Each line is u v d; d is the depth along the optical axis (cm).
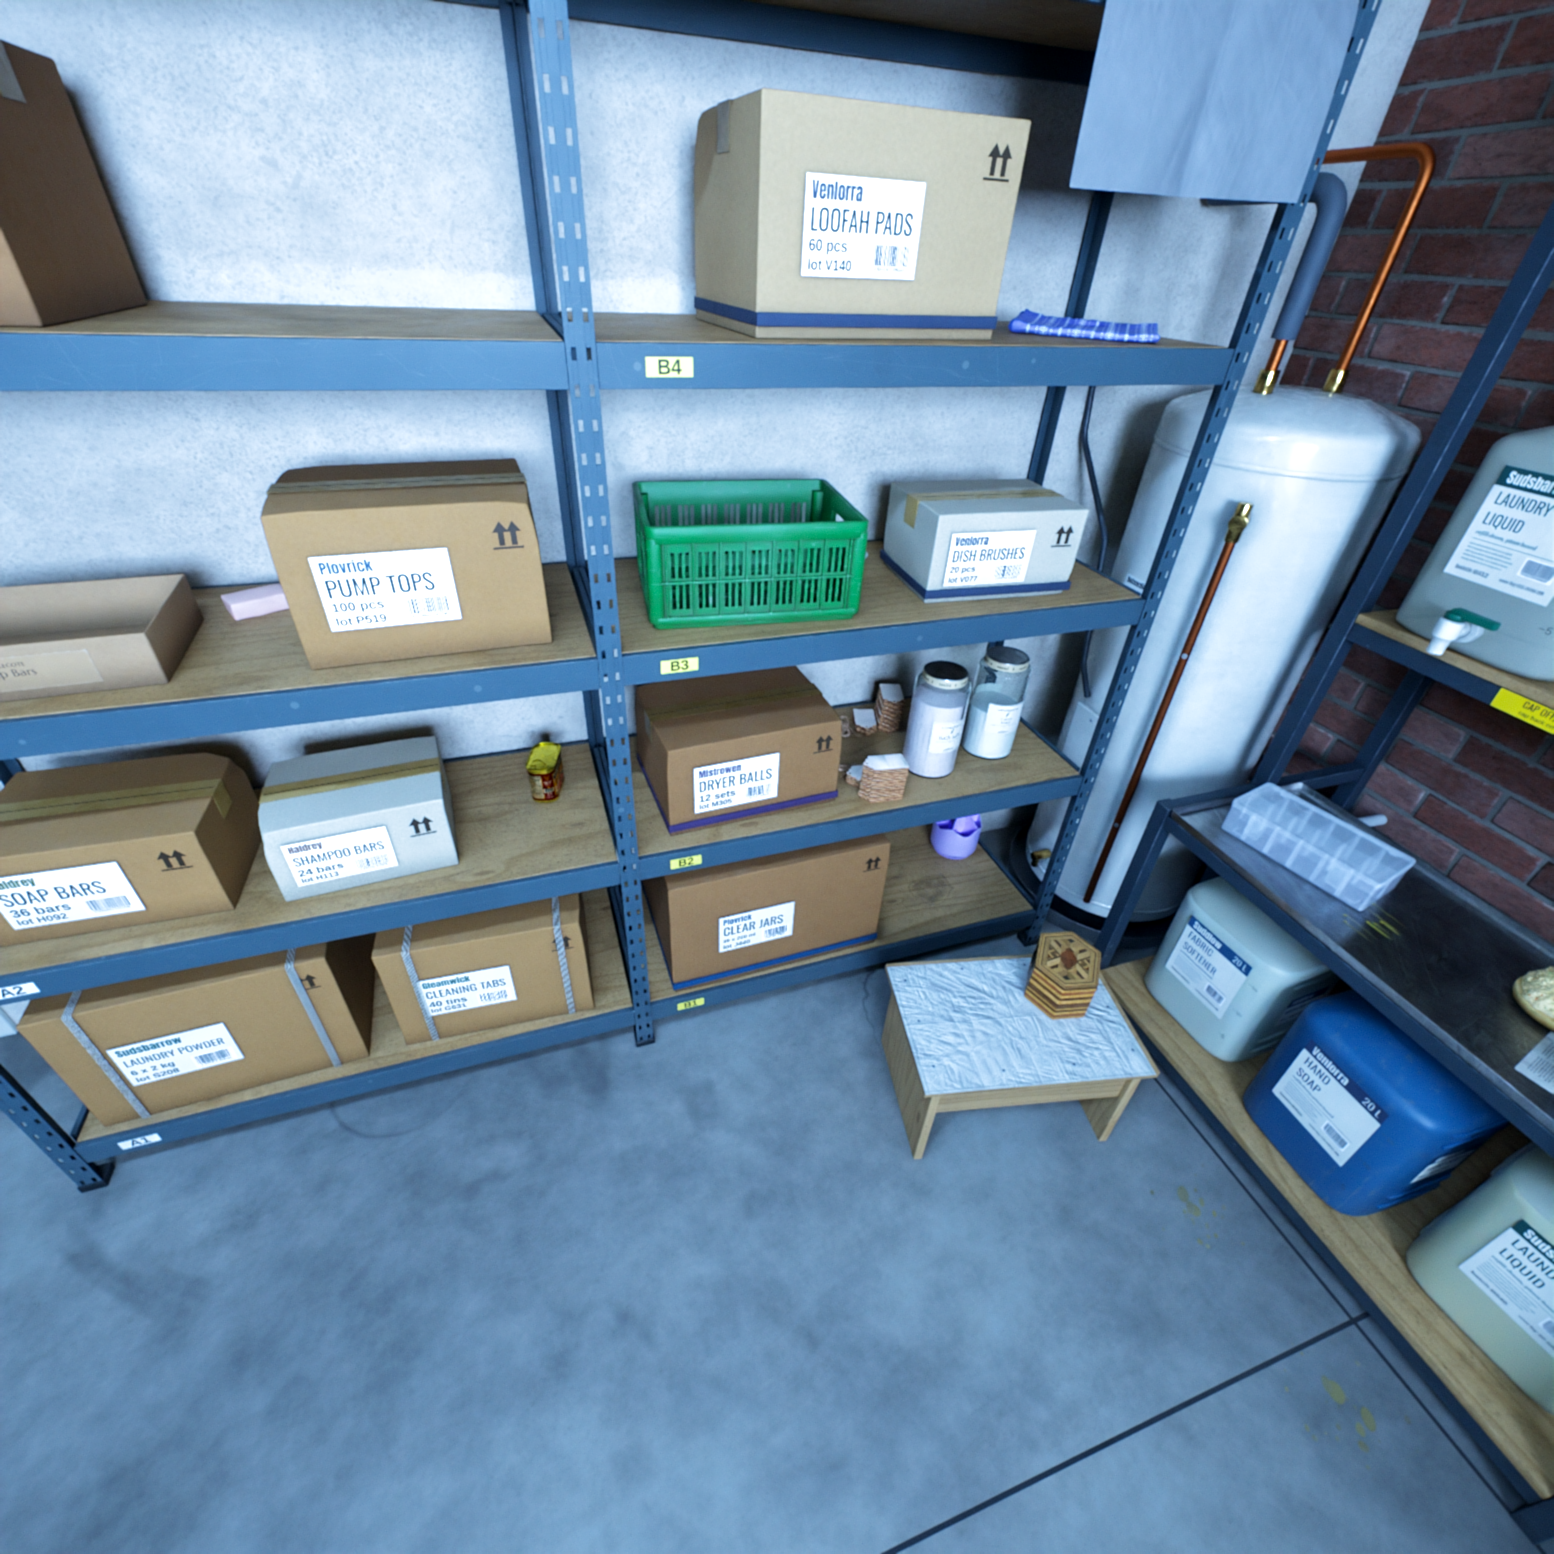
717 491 136.3
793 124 88.5
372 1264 132.2
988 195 100.8
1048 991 147.3
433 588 105.6
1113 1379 123.3
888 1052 167.6
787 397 144.0
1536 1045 110.7
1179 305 159.3
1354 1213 134.5
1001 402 158.6
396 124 106.1
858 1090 163.3
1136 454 176.9
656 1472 111.6
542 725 166.6
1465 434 119.4
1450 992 118.1
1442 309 146.6
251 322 89.9
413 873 132.9
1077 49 124.9
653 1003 164.1
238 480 123.4
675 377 94.9
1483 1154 147.3
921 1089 144.4
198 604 122.8
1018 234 140.9
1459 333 144.4
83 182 88.7
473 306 120.4
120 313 91.2
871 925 176.7
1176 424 146.9
